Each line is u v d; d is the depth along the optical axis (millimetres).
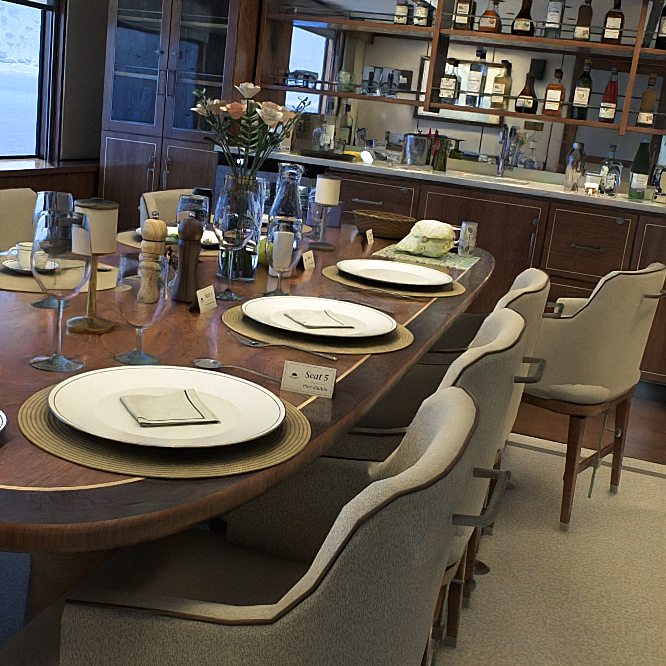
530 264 4151
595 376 2581
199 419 1129
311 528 1352
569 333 2560
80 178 4864
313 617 868
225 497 963
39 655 1072
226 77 4623
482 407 1469
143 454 1027
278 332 1642
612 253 4025
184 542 1383
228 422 1140
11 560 2156
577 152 4360
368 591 876
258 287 2027
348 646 889
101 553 1567
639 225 3964
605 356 2569
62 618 951
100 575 1272
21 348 1375
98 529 858
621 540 2661
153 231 1706
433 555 957
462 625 2110
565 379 2589
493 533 2611
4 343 1390
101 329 1502
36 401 1152
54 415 1059
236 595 1247
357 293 2091
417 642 1026
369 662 912
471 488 1532
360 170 4295
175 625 910
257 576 1305
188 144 4767
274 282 2104
